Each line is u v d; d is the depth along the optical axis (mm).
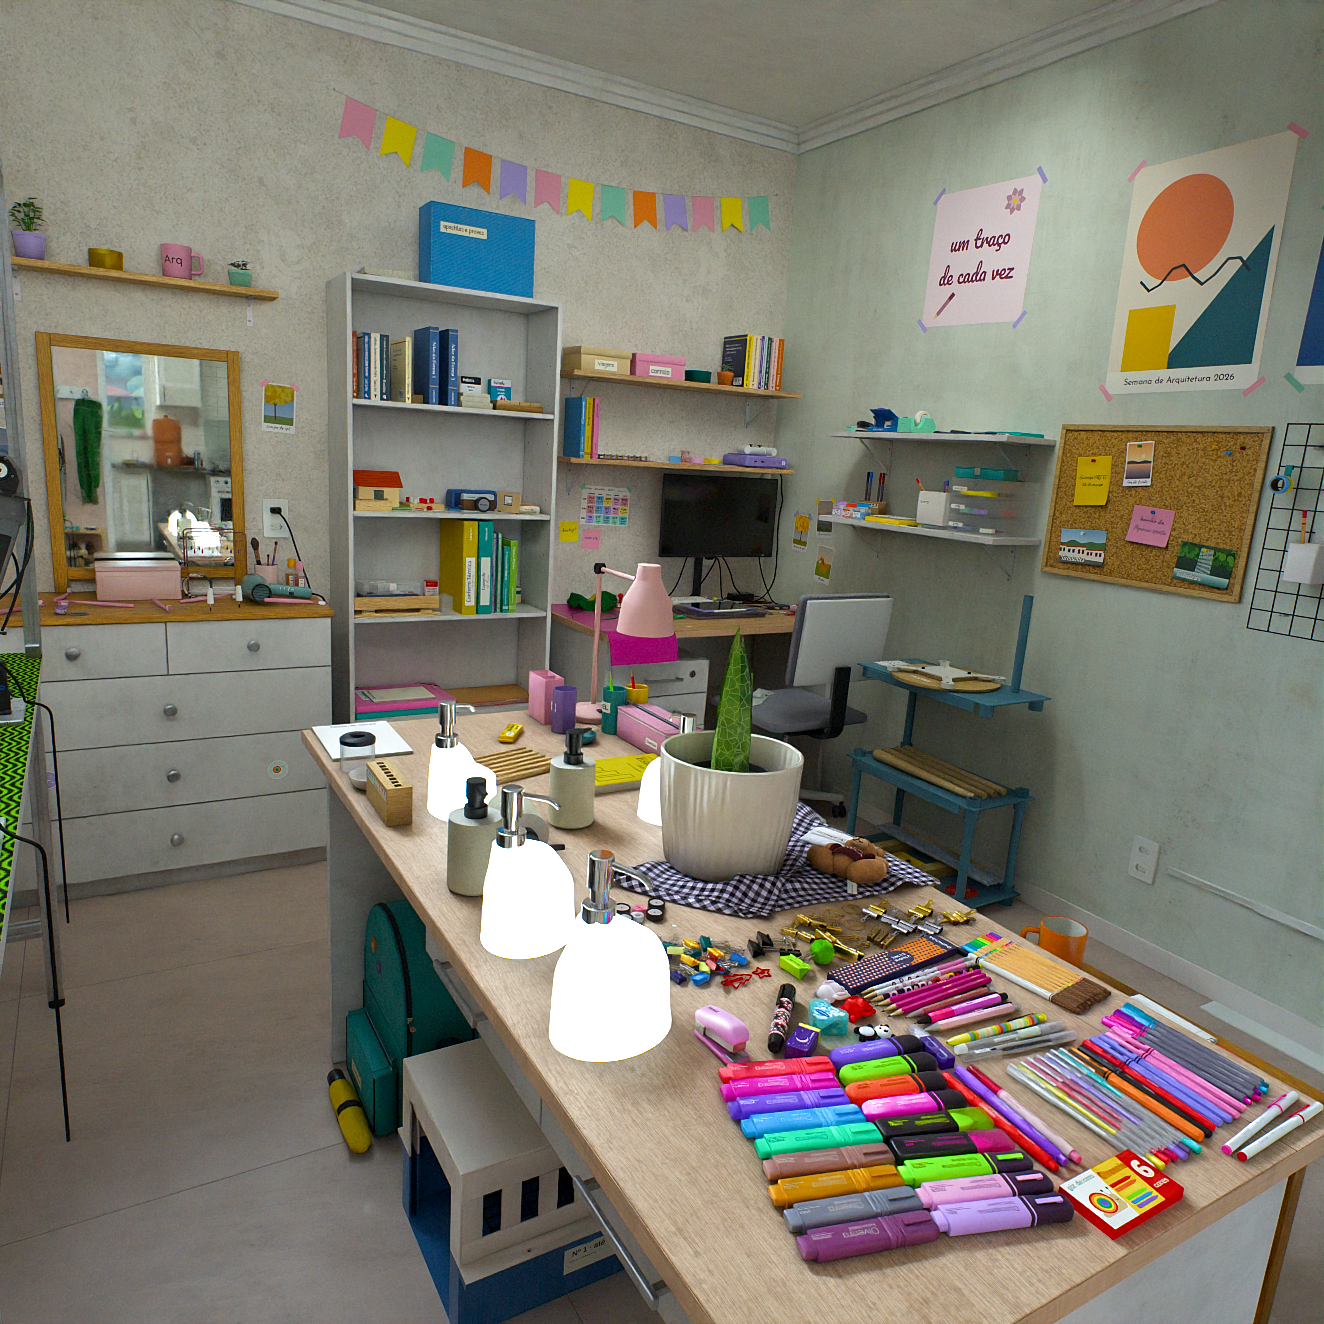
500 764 1759
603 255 3483
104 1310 1467
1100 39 2656
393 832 1454
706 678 3459
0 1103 1890
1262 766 2414
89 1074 1989
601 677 3251
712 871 1329
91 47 2612
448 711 1503
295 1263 1571
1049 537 2897
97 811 2634
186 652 2659
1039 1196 786
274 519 3104
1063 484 2849
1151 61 2553
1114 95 2648
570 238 3407
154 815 2711
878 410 3240
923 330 3294
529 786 1685
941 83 3116
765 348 3704
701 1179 798
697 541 3755
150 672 2624
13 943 2459
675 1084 916
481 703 3375
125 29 2640
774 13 2764
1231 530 2437
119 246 2742
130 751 2643
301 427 3094
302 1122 1891
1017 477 2998
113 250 2658
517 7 2831
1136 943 2734
